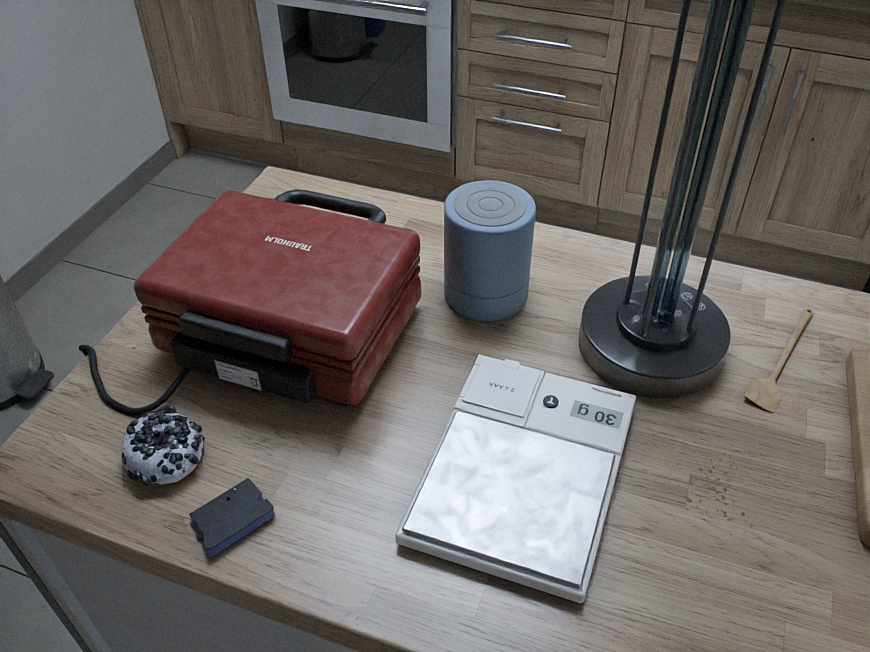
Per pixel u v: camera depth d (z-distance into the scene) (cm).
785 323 91.5
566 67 211.6
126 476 76.0
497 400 80.1
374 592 67.4
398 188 267.1
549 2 201.6
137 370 86.2
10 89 210.3
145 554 70.1
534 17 205.6
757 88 64.5
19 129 216.5
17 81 211.8
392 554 70.0
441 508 70.7
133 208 263.1
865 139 196.9
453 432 76.9
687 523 72.3
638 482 75.5
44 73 219.9
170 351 85.4
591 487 72.3
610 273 98.0
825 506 73.5
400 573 68.7
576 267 98.8
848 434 79.6
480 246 84.3
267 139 264.4
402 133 238.8
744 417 81.3
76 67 230.6
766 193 215.0
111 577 80.9
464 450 75.3
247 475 76.2
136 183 268.1
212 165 282.0
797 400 83.0
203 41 248.0
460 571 68.8
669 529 71.8
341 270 81.0
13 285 227.1
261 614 69.6
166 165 281.2
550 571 66.2
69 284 235.0
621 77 208.0
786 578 68.2
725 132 208.7
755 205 218.5
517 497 71.5
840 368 86.3
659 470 76.5
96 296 231.1
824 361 87.1
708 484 75.3
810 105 196.3
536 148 232.0
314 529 71.9
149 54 257.9
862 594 67.0
